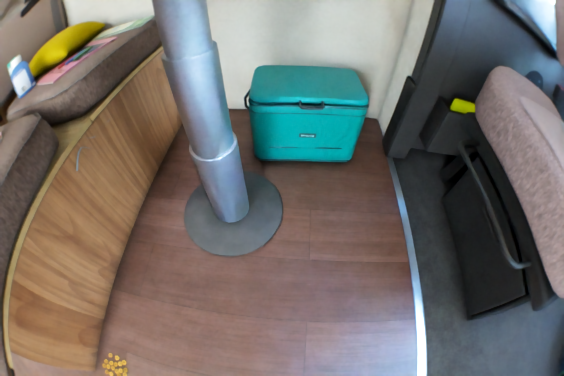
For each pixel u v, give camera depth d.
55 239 0.354
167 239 0.636
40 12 0.350
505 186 0.324
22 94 0.376
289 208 0.699
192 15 0.244
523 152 0.247
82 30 0.487
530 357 0.320
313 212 0.691
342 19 0.642
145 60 0.607
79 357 0.351
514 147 0.269
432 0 0.423
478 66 0.501
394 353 0.456
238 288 0.562
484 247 0.467
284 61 0.797
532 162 0.228
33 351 0.206
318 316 0.521
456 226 0.603
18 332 0.184
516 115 0.259
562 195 0.164
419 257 0.600
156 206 0.700
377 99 0.886
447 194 0.681
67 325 0.346
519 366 0.323
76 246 0.418
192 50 0.283
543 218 0.203
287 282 0.572
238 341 0.485
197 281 0.569
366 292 0.552
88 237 0.461
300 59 0.784
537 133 0.221
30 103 0.356
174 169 0.790
